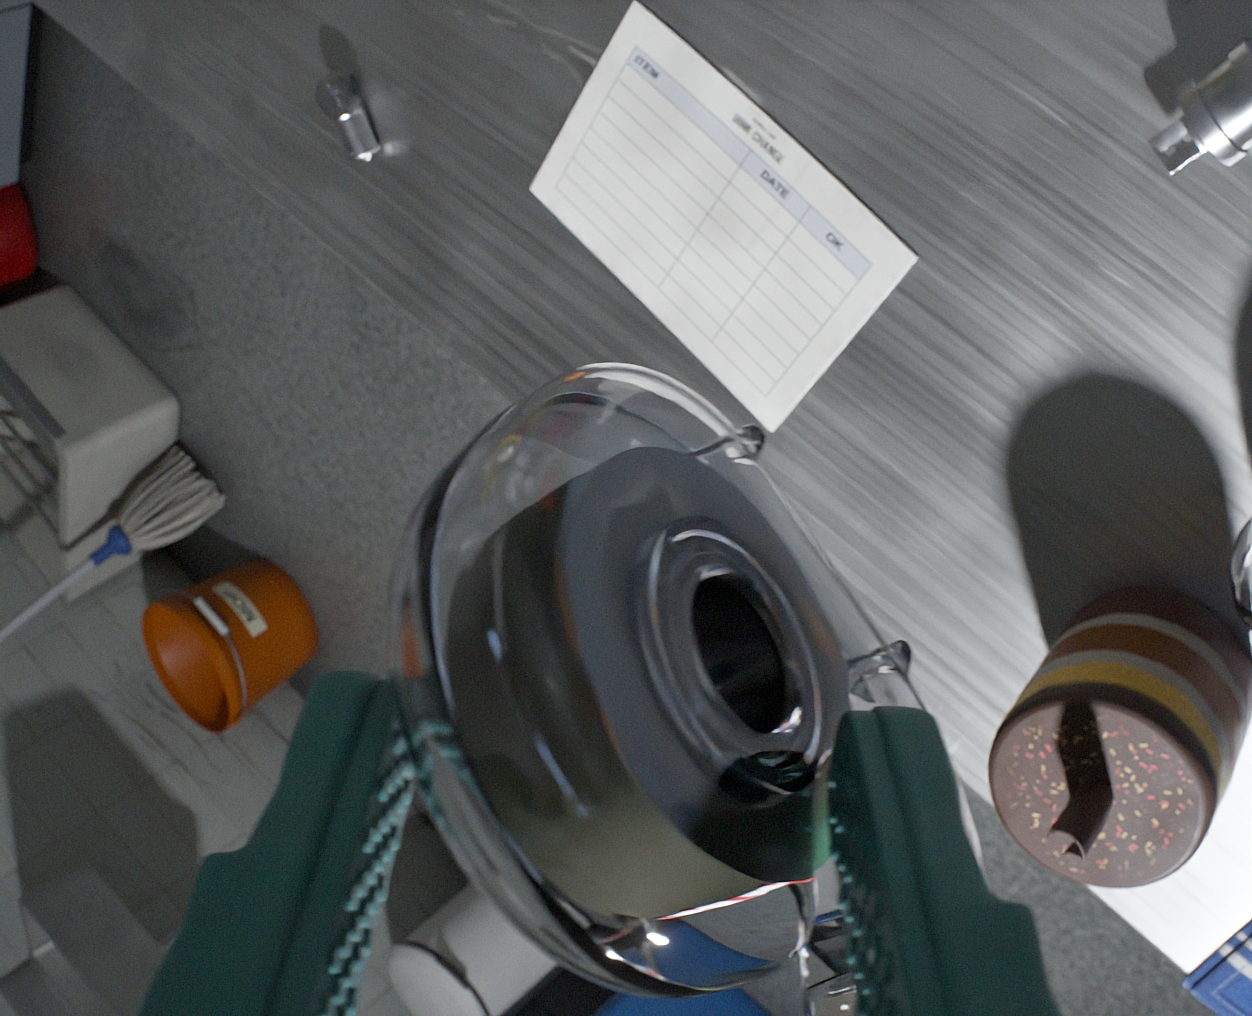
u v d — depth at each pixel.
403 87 0.554
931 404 0.457
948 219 0.421
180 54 0.647
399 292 0.614
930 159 0.415
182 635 2.570
